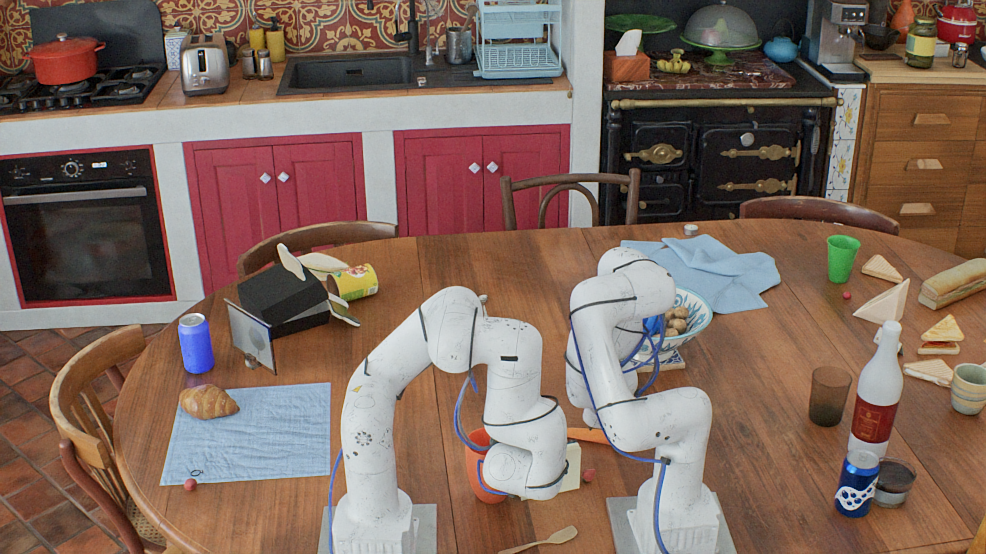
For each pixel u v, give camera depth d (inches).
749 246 107.67
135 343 91.64
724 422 79.82
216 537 68.38
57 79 143.96
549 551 67.26
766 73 150.28
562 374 86.26
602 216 152.89
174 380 85.74
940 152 154.44
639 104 141.74
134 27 155.28
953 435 77.38
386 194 148.43
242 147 143.57
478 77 148.01
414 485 73.49
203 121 140.68
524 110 144.17
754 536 68.04
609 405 60.67
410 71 157.57
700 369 86.66
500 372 59.27
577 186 114.10
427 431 79.30
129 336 91.05
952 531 67.52
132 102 140.70
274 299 90.77
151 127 140.32
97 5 153.40
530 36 156.55
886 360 71.21
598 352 61.35
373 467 62.32
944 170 156.00
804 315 94.58
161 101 141.62
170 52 154.13
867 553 66.05
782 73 150.46
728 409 81.38
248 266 104.68
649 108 145.40
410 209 150.26
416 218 151.02
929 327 92.30
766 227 111.88
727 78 147.57
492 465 62.80
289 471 74.83
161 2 154.73
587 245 108.06
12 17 153.07
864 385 72.40
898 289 90.43
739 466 74.87
